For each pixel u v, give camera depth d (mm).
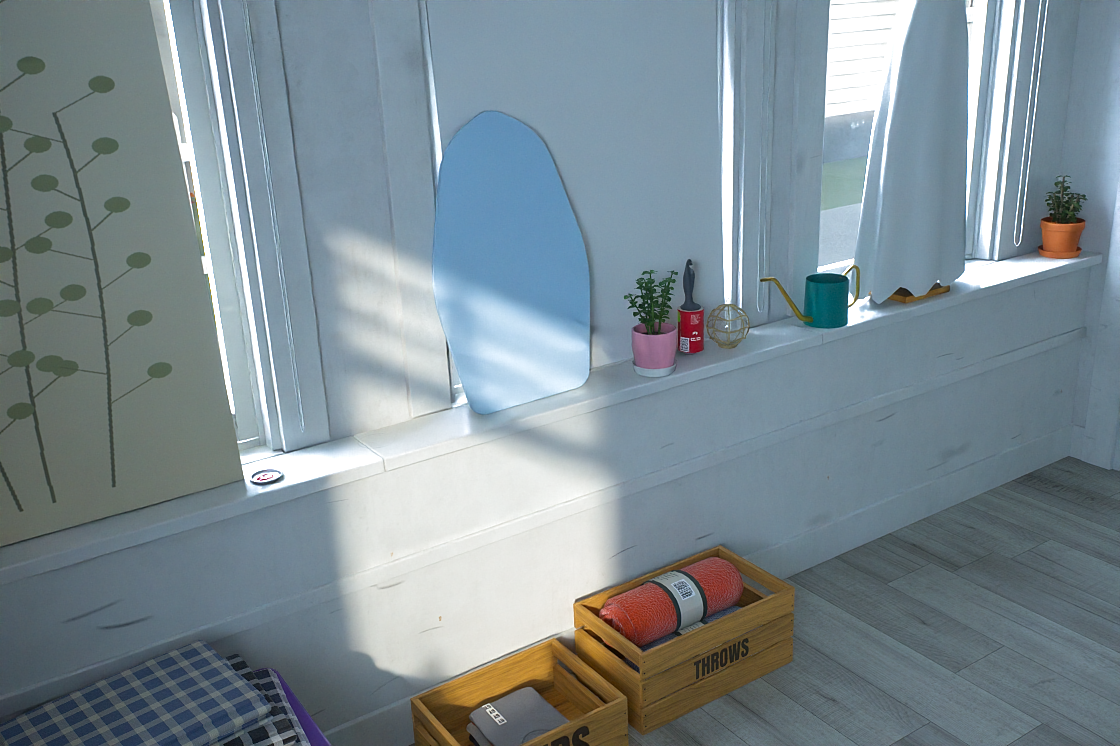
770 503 2764
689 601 2413
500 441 2233
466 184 2170
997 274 3103
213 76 1889
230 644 2007
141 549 1865
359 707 2208
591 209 2396
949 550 2962
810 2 2561
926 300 2890
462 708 2305
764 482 2730
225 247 2004
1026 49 3057
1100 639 2551
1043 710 2316
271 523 1989
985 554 2935
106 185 1795
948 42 2682
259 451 2110
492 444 2224
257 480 1976
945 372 3038
